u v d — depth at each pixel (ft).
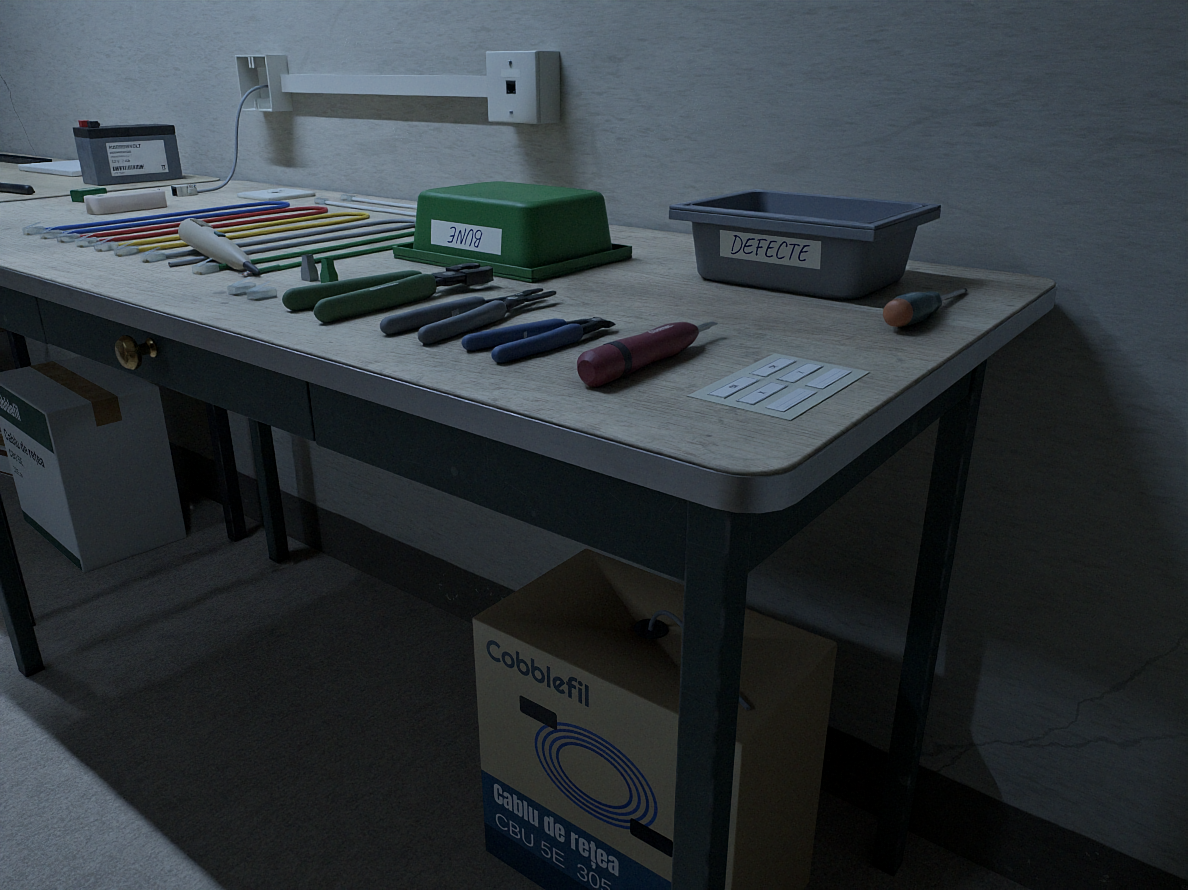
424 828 4.004
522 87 3.863
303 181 5.198
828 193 3.352
